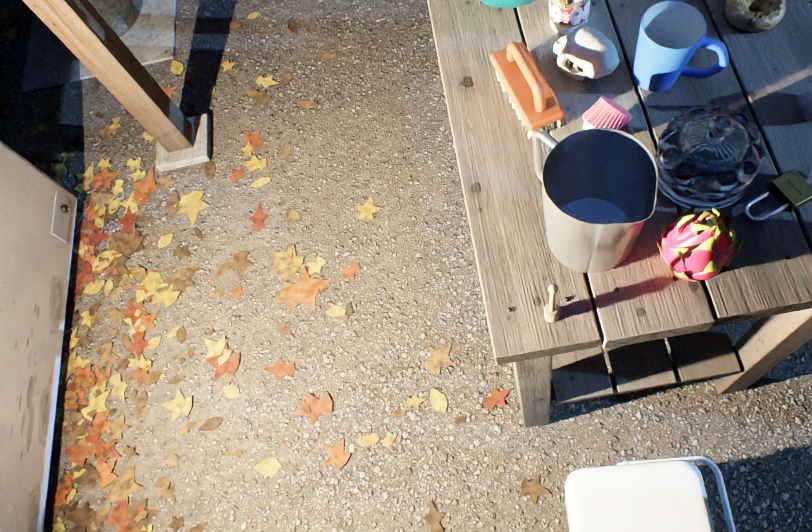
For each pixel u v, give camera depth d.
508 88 0.991
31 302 1.773
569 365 1.410
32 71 2.382
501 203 0.959
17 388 1.662
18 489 1.601
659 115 0.976
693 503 1.176
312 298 1.841
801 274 0.847
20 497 1.603
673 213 0.910
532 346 0.866
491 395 1.648
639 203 0.856
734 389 1.526
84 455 1.759
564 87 1.023
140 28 2.380
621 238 0.787
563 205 0.937
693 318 0.847
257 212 1.986
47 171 2.191
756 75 0.976
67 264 1.956
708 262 0.785
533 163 0.978
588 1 1.010
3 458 1.574
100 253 2.017
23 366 1.698
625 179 0.861
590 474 1.223
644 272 0.882
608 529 1.181
